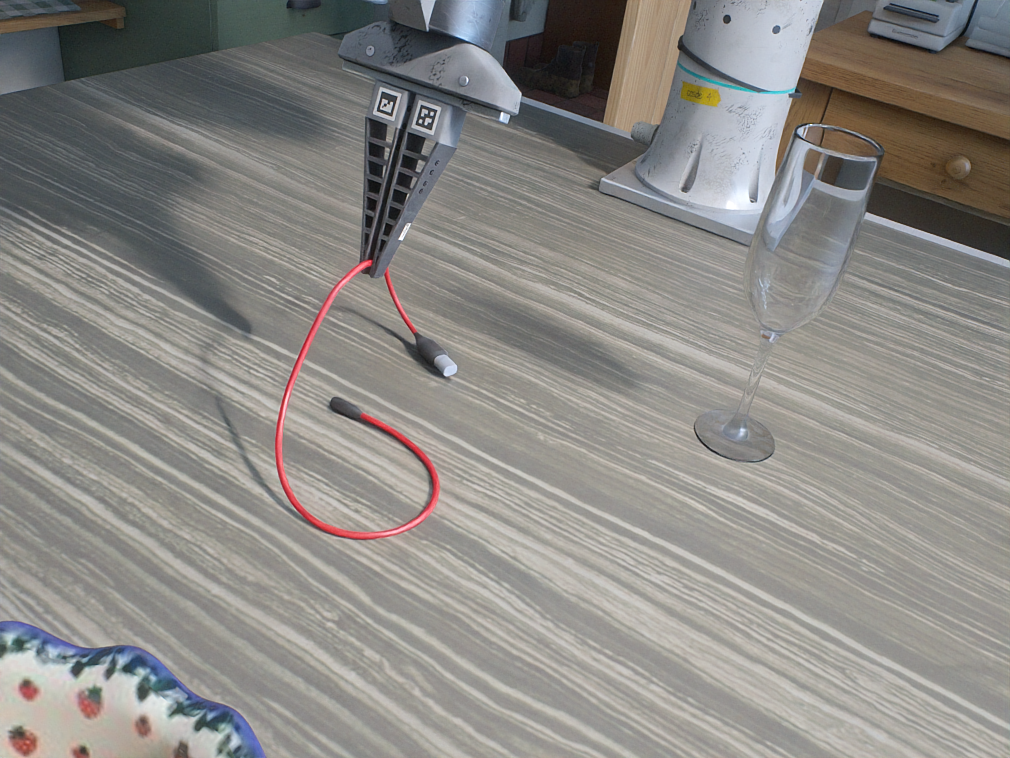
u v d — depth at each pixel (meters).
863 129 1.433
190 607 0.452
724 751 0.431
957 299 0.891
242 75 1.111
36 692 0.319
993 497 0.631
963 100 1.321
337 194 0.873
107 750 0.322
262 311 0.684
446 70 0.521
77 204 0.778
